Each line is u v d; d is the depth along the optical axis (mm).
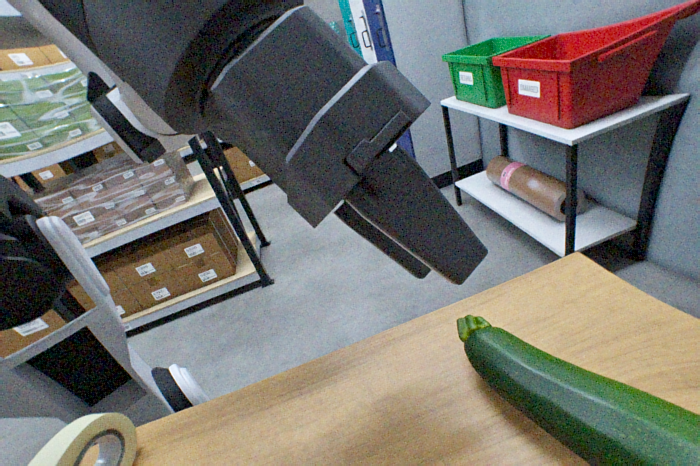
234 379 1540
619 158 1334
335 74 131
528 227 1529
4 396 466
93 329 504
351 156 110
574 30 1324
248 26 140
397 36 1913
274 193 3287
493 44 1720
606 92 1095
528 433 203
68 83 1466
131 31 132
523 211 1634
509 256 1653
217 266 1988
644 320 239
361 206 146
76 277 490
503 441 204
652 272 1335
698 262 1242
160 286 1973
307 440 243
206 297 2015
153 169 1706
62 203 1675
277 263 2235
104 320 510
